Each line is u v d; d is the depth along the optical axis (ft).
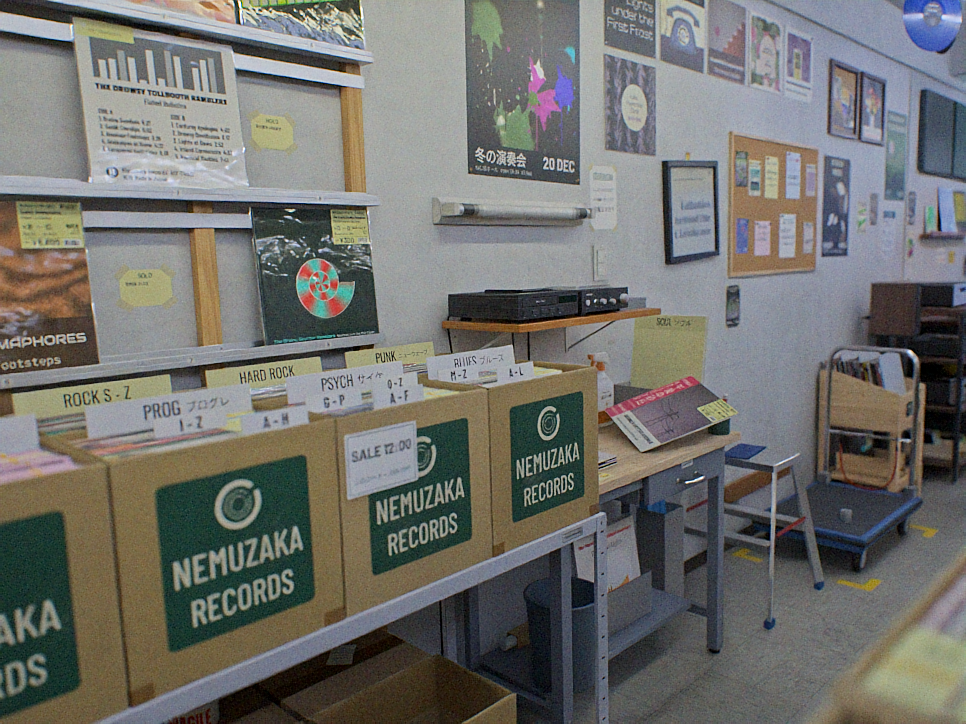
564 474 5.423
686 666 8.270
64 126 4.802
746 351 11.446
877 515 11.078
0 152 4.571
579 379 5.468
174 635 3.498
